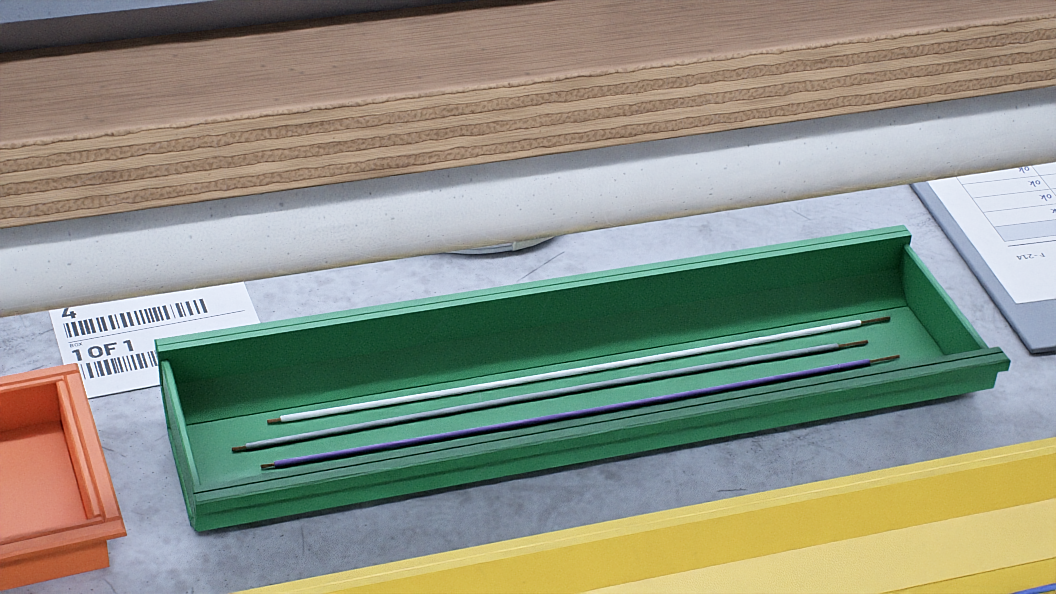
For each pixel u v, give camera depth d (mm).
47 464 678
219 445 689
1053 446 656
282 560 652
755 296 760
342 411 705
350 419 704
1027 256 804
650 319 747
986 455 651
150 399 713
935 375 701
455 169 370
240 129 338
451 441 658
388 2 362
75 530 628
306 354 710
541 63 355
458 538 664
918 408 730
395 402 710
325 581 590
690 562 630
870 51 371
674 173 383
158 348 690
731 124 371
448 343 727
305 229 364
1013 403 735
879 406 709
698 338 750
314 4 354
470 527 668
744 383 727
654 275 739
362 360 718
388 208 368
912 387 709
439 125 351
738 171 387
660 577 630
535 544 607
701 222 819
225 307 757
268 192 349
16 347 733
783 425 700
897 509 646
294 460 682
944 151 401
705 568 634
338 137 346
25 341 736
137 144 334
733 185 389
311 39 358
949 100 385
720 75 363
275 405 706
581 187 378
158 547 654
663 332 747
